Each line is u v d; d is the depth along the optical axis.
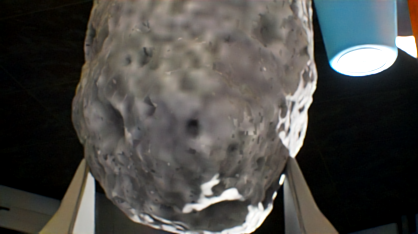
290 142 0.257
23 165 3.166
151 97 0.226
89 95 0.251
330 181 3.449
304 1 0.328
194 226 0.247
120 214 3.549
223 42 0.237
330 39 0.576
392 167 3.325
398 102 2.755
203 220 0.246
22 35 2.265
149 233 3.634
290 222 0.259
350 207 3.786
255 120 0.230
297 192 0.254
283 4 0.247
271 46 0.243
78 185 0.258
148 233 3.629
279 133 0.242
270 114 0.235
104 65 0.247
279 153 0.250
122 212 3.561
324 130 2.951
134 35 0.240
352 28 0.563
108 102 0.243
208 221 0.248
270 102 0.235
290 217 0.259
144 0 0.244
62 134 2.904
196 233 0.252
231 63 0.233
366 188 3.550
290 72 0.246
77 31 2.260
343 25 0.567
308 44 0.265
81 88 0.296
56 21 2.206
